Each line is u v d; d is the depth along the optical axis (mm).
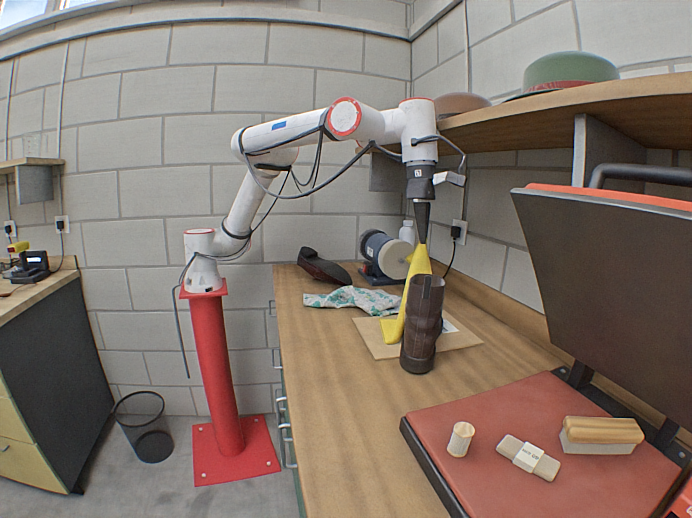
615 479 221
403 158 617
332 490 313
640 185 379
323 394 508
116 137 1036
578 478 244
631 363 272
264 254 1336
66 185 1012
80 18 813
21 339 676
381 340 701
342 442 397
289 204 1310
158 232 1189
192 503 920
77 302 1084
